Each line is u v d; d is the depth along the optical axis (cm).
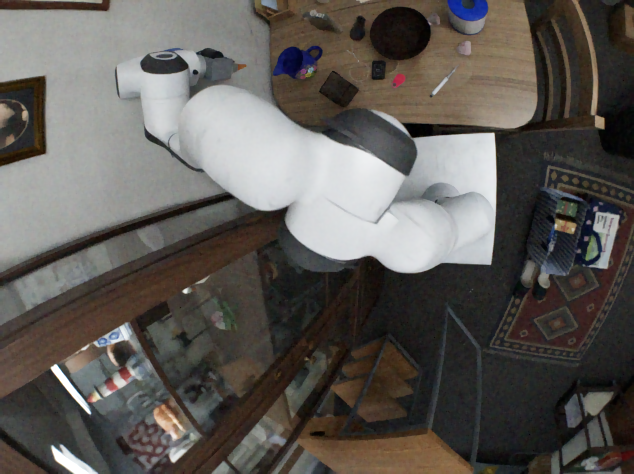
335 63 68.1
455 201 44.5
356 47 62.9
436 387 89.8
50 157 29.9
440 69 54.1
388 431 85.3
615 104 52.9
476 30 42.4
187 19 48.1
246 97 22.1
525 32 36.2
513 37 39.0
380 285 153.3
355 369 178.4
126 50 37.6
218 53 43.3
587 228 67.2
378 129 21.5
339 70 68.4
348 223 25.6
